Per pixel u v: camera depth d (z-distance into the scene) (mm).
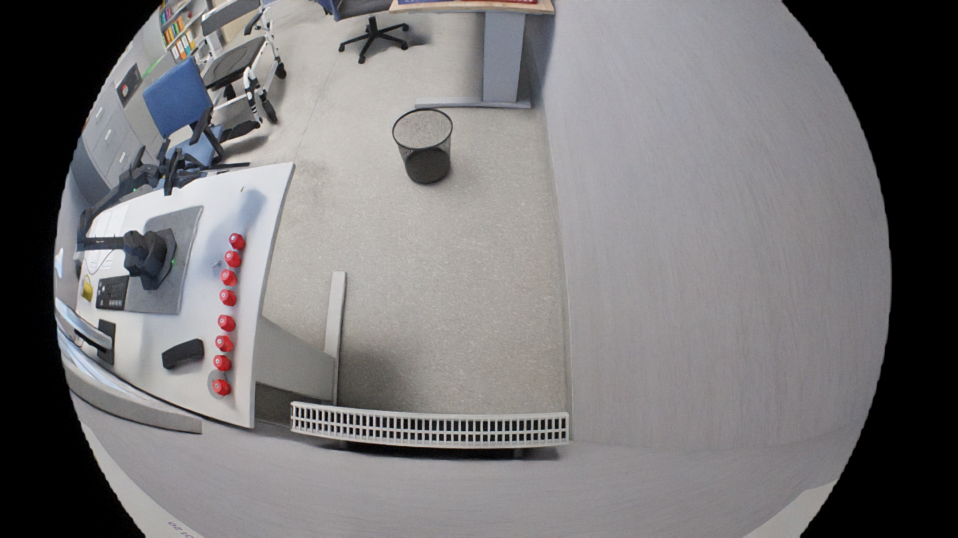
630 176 829
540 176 1800
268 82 1844
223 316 741
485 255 1647
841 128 144
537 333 1525
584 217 1245
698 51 423
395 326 1534
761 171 349
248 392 723
